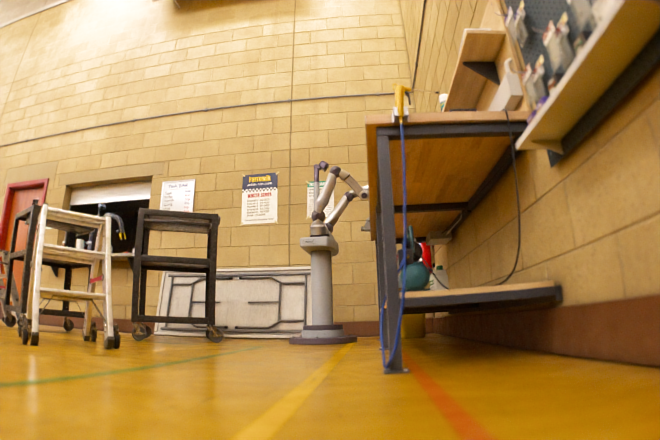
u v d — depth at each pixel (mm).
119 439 413
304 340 2758
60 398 579
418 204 2269
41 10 5845
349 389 867
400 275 1582
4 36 5851
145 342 2512
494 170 1718
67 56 5363
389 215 1255
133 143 4712
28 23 5832
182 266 3347
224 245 4227
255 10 5161
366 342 2831
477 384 809
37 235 1876
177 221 2967
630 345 735
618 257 829
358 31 4890
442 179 1876
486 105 1777
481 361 1212
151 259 2847
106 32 5397
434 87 3179
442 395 724
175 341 2865
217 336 2894
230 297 3966
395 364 1126
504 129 1306
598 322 885
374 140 1453
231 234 4257
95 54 5280
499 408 570
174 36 5176
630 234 777
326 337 2836
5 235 4614
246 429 517
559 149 1059
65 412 494
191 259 2975
